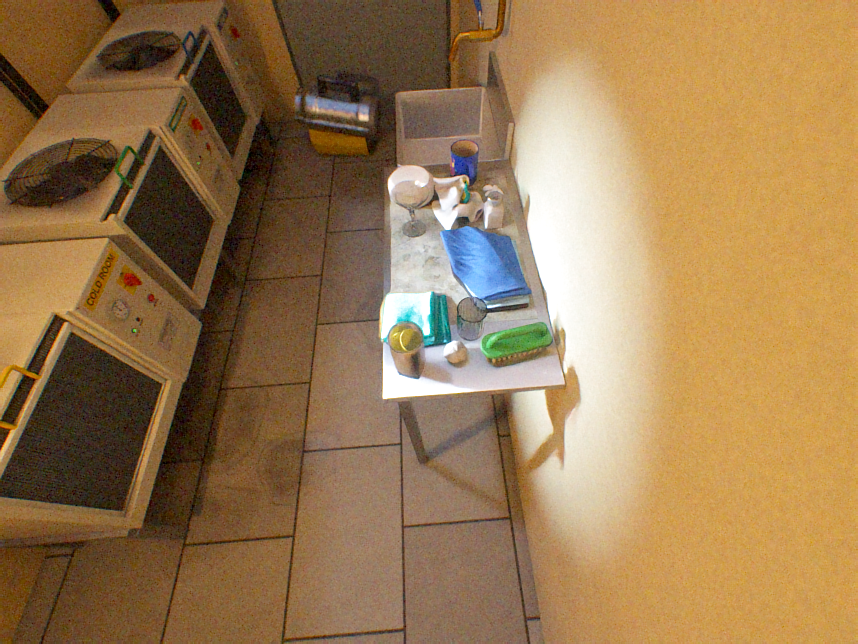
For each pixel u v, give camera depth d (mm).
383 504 1476
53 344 987
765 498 339
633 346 547
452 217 1054
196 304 1560
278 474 1540
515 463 1537
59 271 1064
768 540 339
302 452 1581
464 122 1561
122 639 1285
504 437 1594
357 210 2284
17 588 1316
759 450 342
